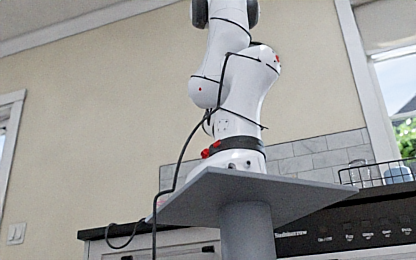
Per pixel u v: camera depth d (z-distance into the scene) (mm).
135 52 2551
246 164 848
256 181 738
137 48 2559
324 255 1092
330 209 1137
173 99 2285
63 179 2320
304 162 1853
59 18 2810
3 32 2909
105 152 2295
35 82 2768
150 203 2054
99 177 2236
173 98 2288
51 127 2531
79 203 2209
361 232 1084
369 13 2161
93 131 2394
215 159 853
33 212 2295
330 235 1108
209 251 1166
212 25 1093
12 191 2419
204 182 731
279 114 2010
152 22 2612
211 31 1089
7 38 2966
